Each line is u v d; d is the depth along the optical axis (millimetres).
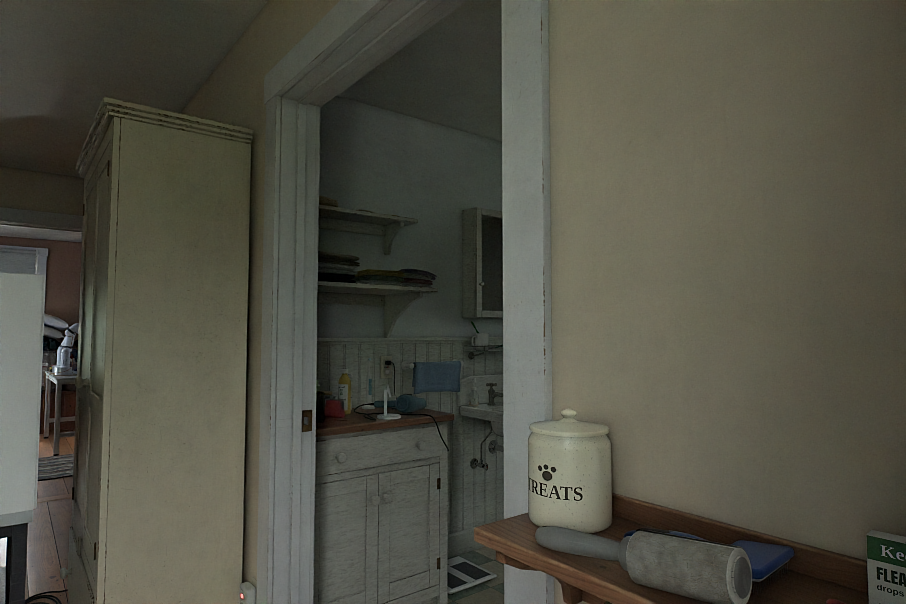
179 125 1862
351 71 1664
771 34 644
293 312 1838
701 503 689
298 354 1831
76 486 2287
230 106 2299
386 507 2351
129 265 1757
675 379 722
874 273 559
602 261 818
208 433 1878
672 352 726
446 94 2779
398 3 1318
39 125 3200
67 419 6596
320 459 2172
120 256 1743
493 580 2793
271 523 1769
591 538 614
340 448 2225
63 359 5921
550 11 916
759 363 642
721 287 679
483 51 2351
